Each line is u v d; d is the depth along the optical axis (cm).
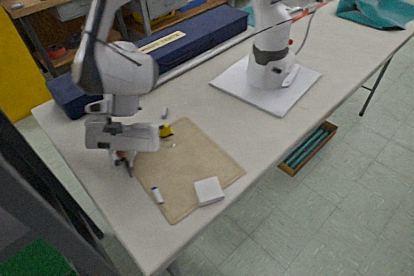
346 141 170.0
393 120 180.2
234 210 142.2
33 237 44.7
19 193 38.3
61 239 49.5
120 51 57.6
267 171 72.3
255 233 132.8
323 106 85.9
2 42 170.4
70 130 85.3
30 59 186.9
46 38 244.5
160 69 101.6
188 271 122.5
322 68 100.6
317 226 133.1
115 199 66.9
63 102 82.6
